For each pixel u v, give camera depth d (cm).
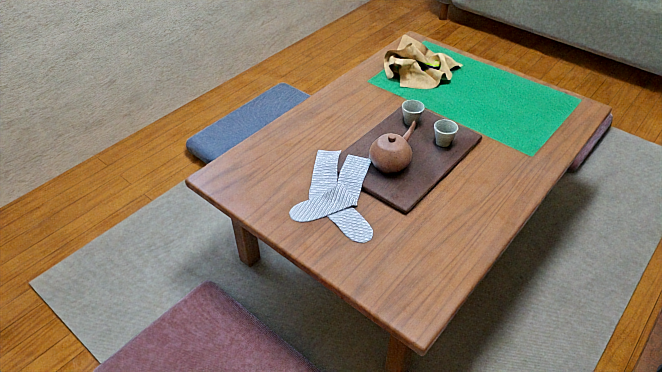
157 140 201.8
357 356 136.2
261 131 147.4
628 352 137.7
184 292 150.7
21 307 148.1
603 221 169.9
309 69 238.3
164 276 154.7
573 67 238.9
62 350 138.6
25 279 155.1
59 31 164.0
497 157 139.1
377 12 279.0
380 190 128.0
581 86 227.7
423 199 128.0
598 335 140.4
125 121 199.5
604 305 147.1
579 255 159.9
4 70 156.7
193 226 168.9
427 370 133.4
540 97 158.9
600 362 135.7
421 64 169.1
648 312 146.4
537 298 148.9
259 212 125.0
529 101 157.4
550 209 173.8
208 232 167.0
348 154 137.8
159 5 187.5
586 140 144.4
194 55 210.7
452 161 135.6
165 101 210.1
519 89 162.0
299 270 156.2
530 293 150.1
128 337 140.4
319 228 121.3
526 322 143.3
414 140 141.9
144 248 162.4
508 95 159.7
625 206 174.7
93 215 173.6
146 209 174.4
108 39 178.3
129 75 191.4
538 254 160.3
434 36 260.1
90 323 143.5
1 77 156.9
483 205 126.4
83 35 170.7
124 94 193.5
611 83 229.4
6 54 155.0
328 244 117.8
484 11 248.2
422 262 114.1
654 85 228.1
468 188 130.7
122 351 130.4
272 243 118.7
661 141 200.5
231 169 136.0
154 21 189.0
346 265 113.6
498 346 138.2
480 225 121.8
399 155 127.4
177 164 191.8
